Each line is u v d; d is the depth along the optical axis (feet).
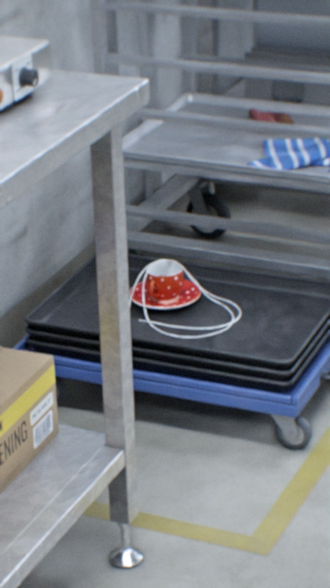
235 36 15.149
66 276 12.644
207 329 11.014
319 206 14.497
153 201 13.156
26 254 12.016
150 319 11.202
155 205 13.073
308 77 11.282
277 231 11.942
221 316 11.188
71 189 12.524
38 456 9.106
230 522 9.888
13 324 11.961
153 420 11.093
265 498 10.116
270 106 13.184
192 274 11.795
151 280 11.282
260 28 14.490
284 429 10.577
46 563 9.587
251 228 12.020
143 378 10.750
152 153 12.183
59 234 12.463
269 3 14.347
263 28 14.477
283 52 14.429
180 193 13.420
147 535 9.804
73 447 9.178
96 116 7.820
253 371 10.460
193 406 11.245
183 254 12.299
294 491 10.169
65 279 12.636
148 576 9.413
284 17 11.202
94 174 8.427
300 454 10.581
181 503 10.113
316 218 14.244
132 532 9.843
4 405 8.633
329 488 10.184
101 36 11.811
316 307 11.242
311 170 11.899
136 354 10.811
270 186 13.472
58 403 11.333
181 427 10.986
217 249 12.193
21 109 7.957
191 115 11.927
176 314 11.254
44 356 9.103
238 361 10.487
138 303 11.284
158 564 9.519
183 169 12.070
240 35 15.262
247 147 12.423
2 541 8.339
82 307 11.437
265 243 13.795
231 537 9.734
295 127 11.565
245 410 11.156
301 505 10.017
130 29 13.023
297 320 11.070
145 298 11.443
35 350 11.184
